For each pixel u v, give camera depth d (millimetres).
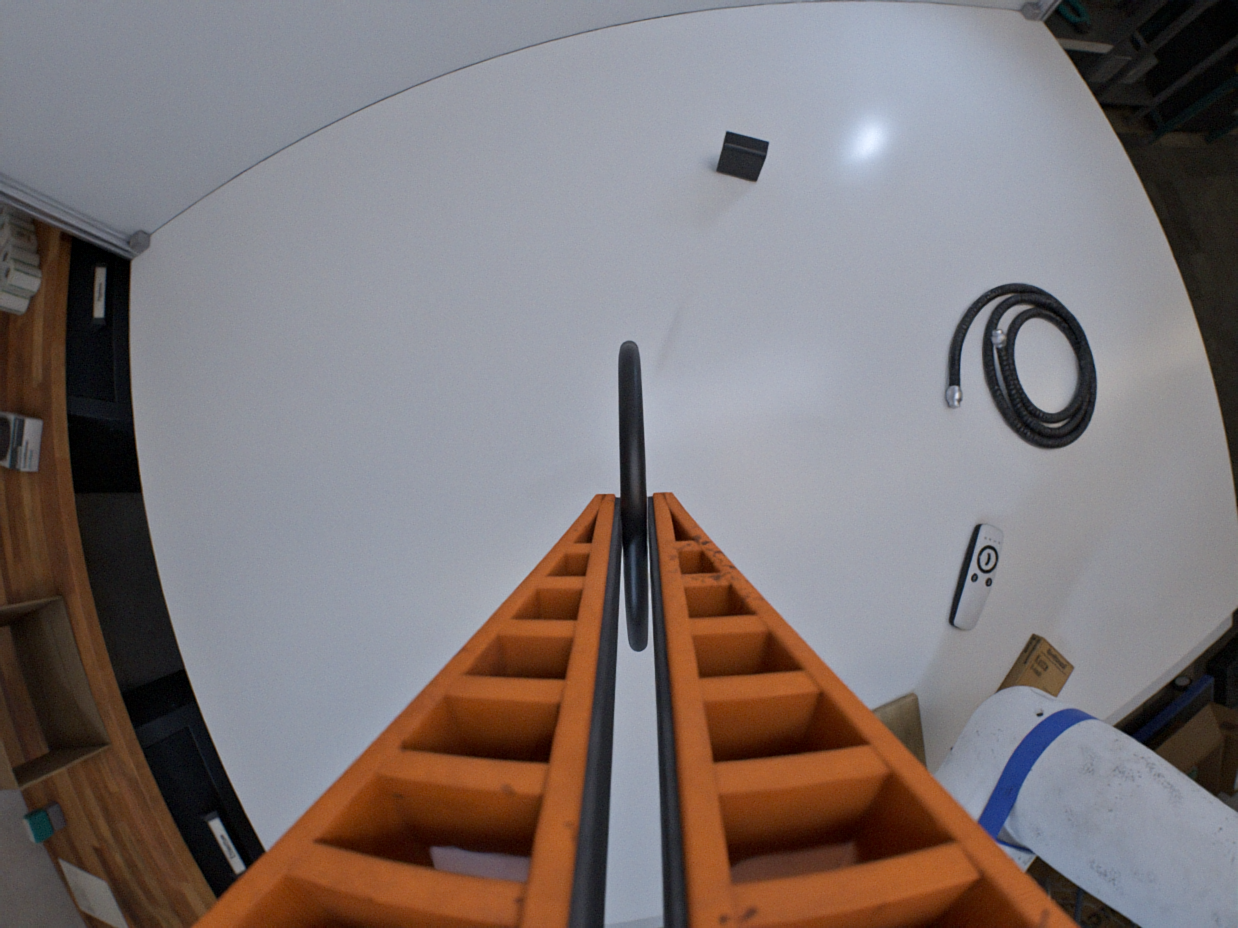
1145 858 143
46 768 386
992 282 537
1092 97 546
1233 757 806
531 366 552
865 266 544
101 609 914
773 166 555
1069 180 540
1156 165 1292
